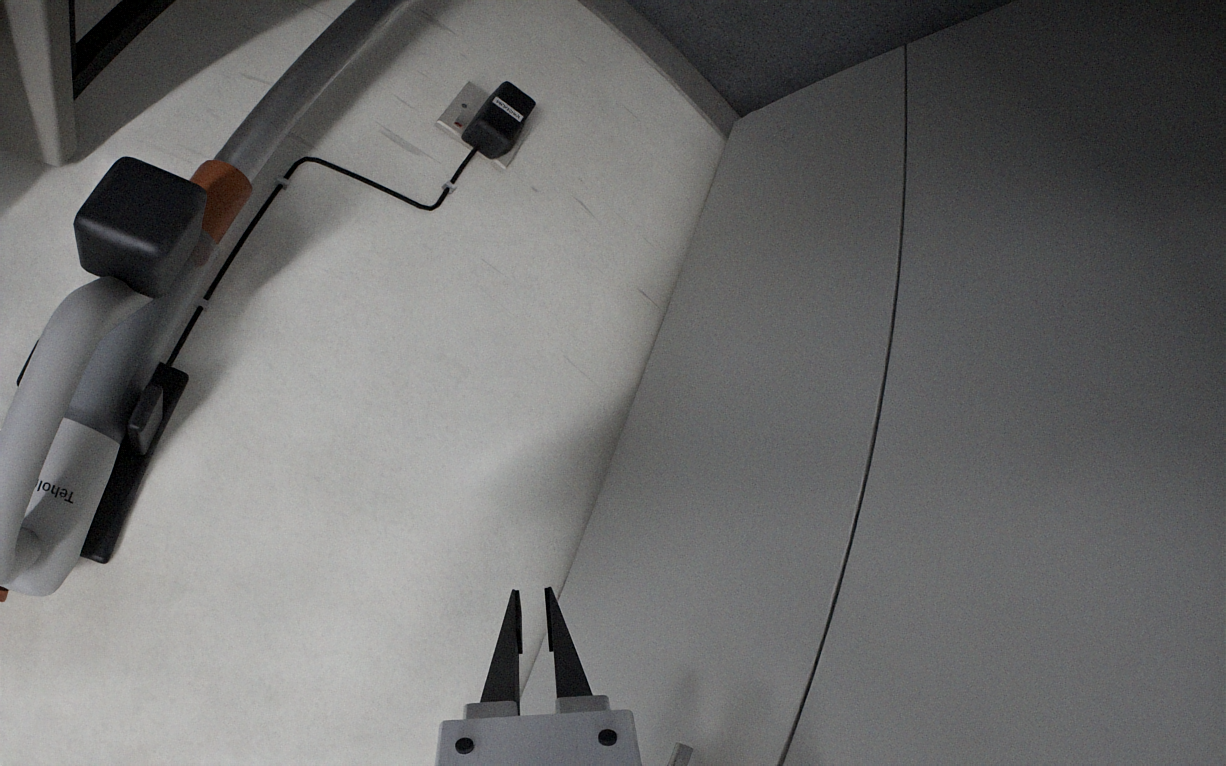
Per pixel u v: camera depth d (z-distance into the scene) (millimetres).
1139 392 160
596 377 542
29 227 268
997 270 231
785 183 415
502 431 510
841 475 331
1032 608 217
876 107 312
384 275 415
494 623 559
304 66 255
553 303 496
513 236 455
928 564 272
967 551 252
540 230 465
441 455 488
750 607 375
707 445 444
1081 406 192
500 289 467
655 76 458
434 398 470
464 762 183
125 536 382
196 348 366
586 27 397
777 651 349
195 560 413
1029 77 168
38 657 371
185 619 421
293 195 356
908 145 285
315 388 420
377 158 373
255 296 373
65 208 276
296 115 279
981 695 236
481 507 520
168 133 287
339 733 510
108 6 203
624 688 457
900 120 289
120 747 419
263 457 417
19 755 379
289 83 258
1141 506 166
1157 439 154
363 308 416
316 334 406
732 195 484
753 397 411
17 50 135
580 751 179
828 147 367
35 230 271
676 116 491
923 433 282
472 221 432
